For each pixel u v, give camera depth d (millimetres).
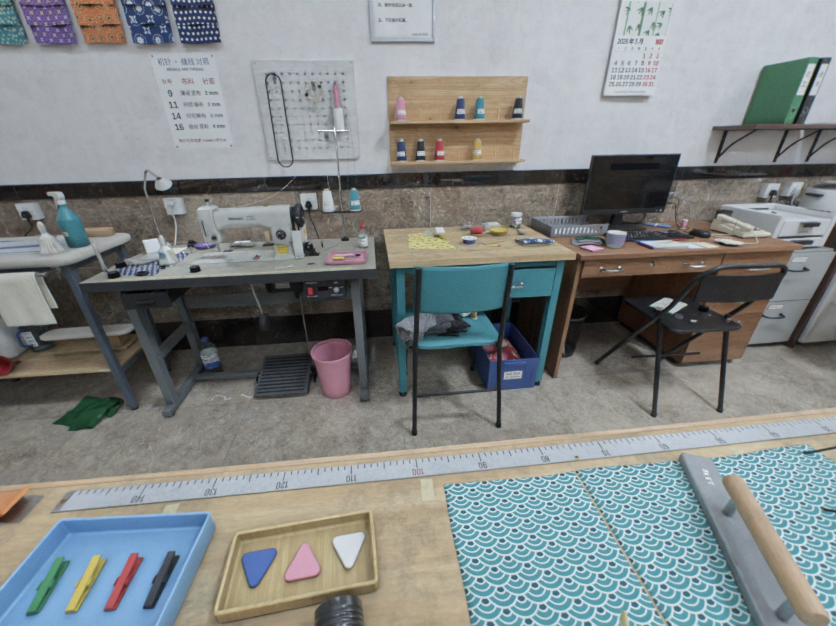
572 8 1716
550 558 401
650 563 394
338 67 1714
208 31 1590
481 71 1797
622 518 442
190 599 370
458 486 488
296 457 1498
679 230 2011
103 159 1797
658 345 1627
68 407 1808
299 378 1894
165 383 1690
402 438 1585
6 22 1502
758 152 2134
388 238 1833
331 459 534
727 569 386
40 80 1627
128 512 460
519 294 1632
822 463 509
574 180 2067
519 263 1578
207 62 1663
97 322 1567
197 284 1409
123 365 1720
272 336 2328
